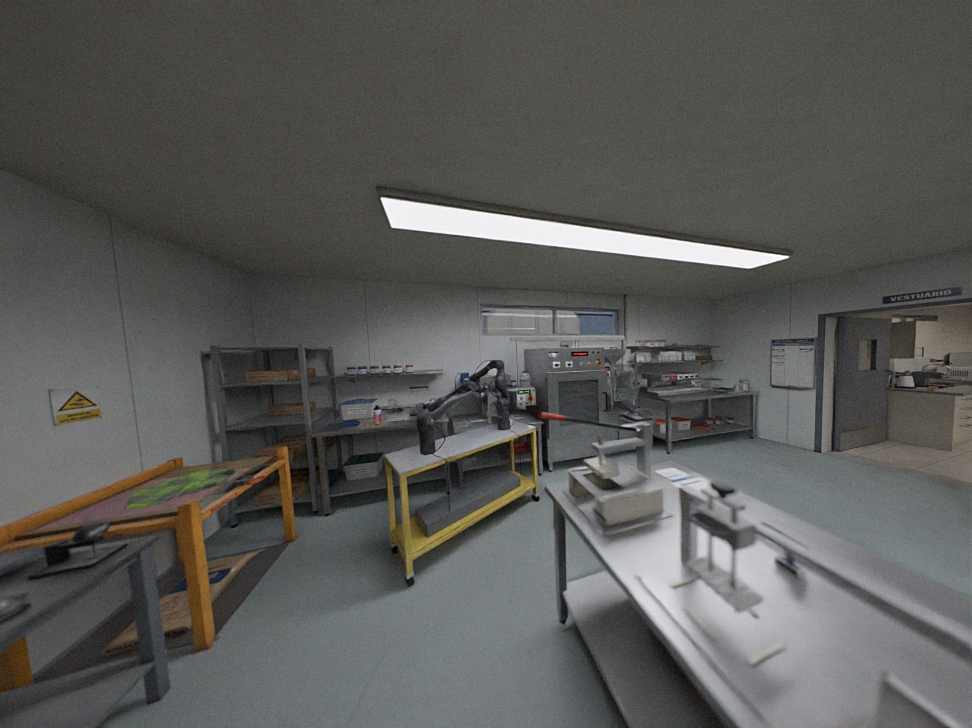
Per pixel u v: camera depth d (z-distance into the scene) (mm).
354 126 782
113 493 1126
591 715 789
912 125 825
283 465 1538
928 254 2018
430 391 2582
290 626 1071
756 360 3198
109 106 704
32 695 755
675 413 3581
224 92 674
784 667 432
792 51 611
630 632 883
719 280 2643
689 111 759
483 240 1587
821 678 417
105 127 766
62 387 1038
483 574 1303
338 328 2317
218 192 1075
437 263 1965
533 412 2644
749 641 471
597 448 875
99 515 967
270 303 2161
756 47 601
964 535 1491
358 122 769
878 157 962
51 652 971
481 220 1272
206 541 1587
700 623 501
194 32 550
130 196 1088
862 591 364
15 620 581
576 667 910
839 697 394
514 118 768
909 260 2129
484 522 1705
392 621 1082
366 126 783
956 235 1675
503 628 1044
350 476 2017
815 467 2372
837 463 2443
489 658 943
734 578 492
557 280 2505
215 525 1680
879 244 1795
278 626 1073
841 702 388
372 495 2069
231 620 1102
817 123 810
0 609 578
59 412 1023
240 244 1564
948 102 749
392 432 2493
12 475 906
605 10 530
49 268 1021
